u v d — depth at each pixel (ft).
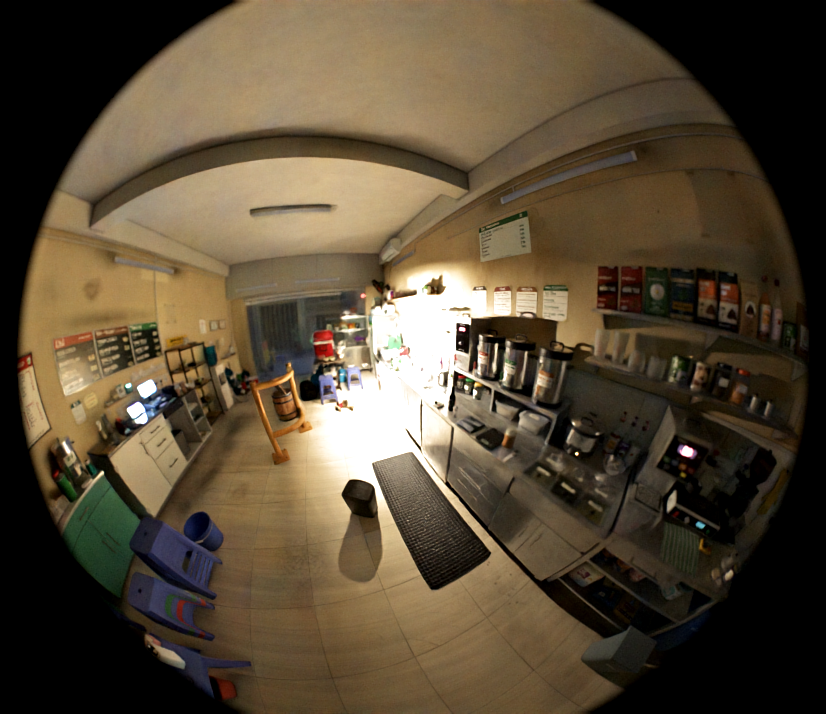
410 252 10.198
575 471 2.237
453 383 6.470
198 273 6.269
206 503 2.611
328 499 4.426
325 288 14.870
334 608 1.414
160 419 2.624
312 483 4.932
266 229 6.757
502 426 4.068
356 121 2.207
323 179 4.377
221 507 2.789
